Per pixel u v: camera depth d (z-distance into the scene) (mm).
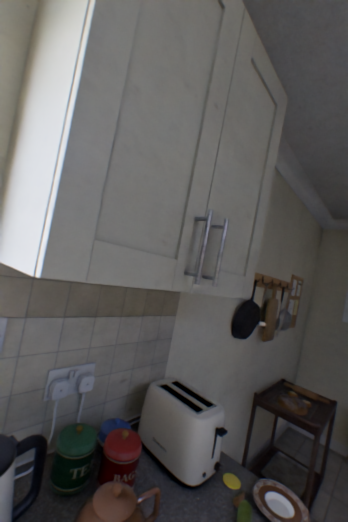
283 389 2014
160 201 491
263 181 804
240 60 618
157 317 973
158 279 505
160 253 510
